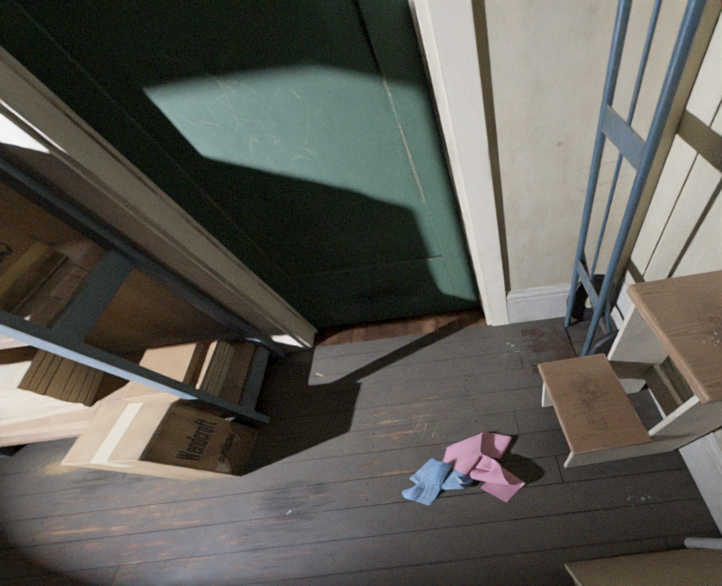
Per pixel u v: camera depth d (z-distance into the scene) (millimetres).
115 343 967
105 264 638
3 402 783
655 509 740
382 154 651
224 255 800
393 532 763
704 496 737
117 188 584
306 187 694
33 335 503
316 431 926
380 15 473
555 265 865
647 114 558
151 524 824
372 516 786
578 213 724
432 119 599
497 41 454
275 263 864
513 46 460
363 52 512
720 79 474
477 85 490
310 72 527
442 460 846
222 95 542
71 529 835
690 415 486
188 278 765
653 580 424
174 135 585
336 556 746
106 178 569
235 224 747
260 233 782
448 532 752
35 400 801
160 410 703
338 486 834
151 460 666
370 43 504
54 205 567
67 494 889
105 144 572
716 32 464
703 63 497
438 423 905
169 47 485
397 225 802
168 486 875
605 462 806
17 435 883
